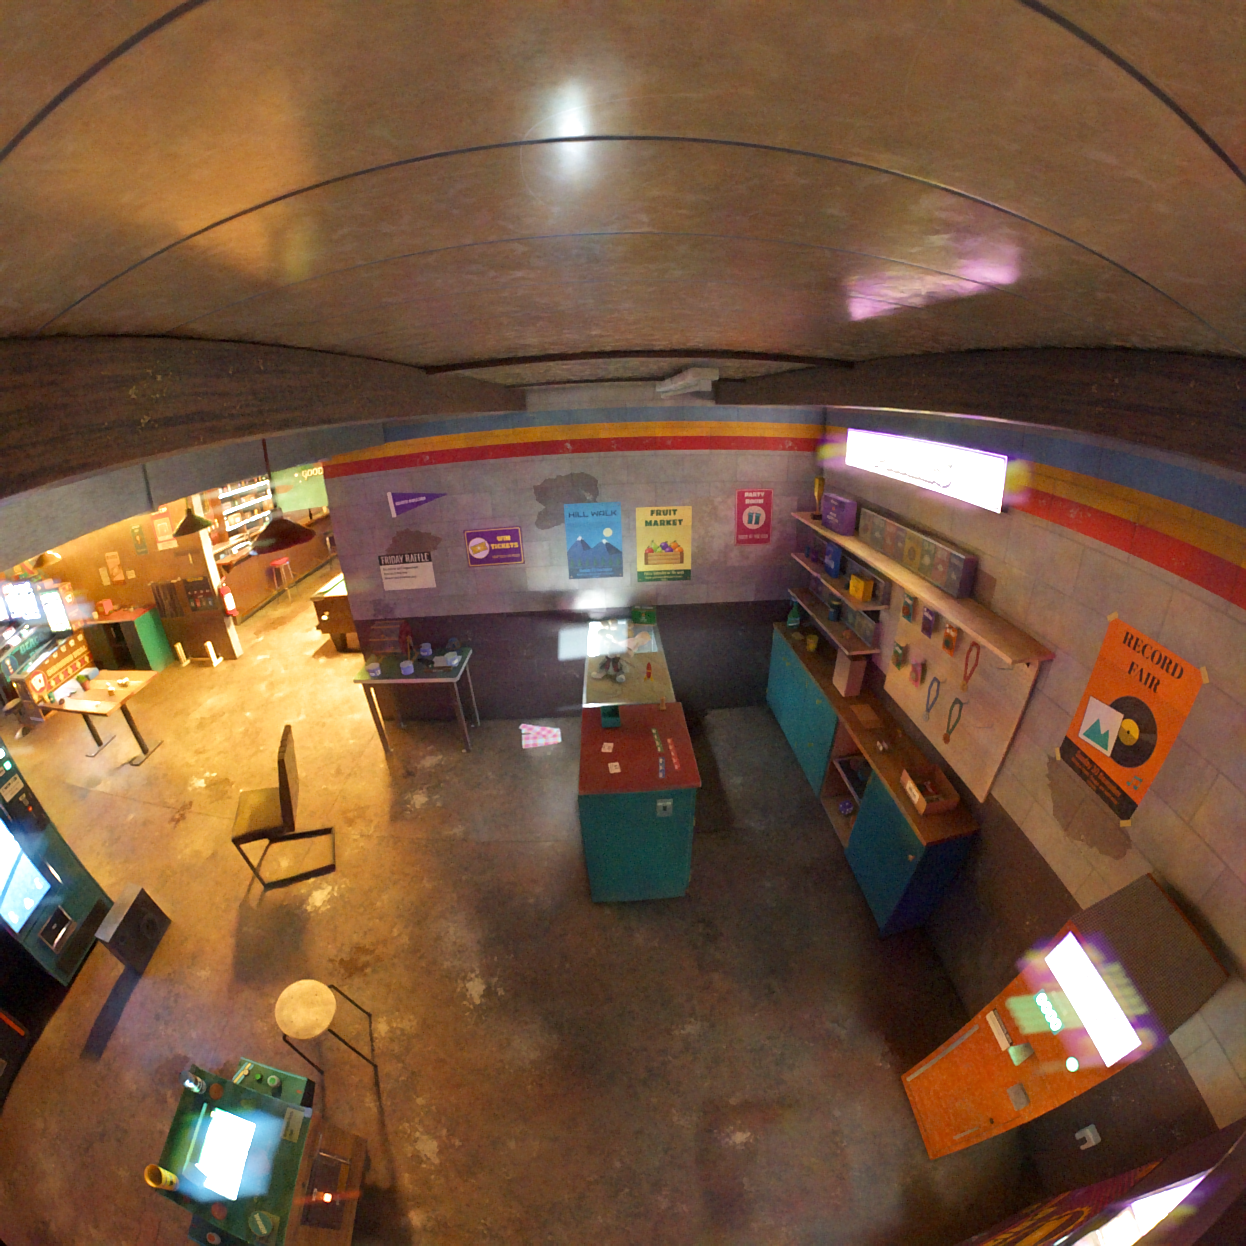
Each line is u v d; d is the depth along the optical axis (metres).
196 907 2.118
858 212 0.295
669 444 3.421
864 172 0.226
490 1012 1.903
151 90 0.059
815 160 0.222
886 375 1.199
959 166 0.185
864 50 0.107
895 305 0.587
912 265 0.399
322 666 5.199
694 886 2.656
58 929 1.303
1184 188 0.092
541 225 0.352
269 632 6.125
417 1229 0.832
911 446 2.281
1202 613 0.817
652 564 3.786
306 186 0.198
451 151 0.204
